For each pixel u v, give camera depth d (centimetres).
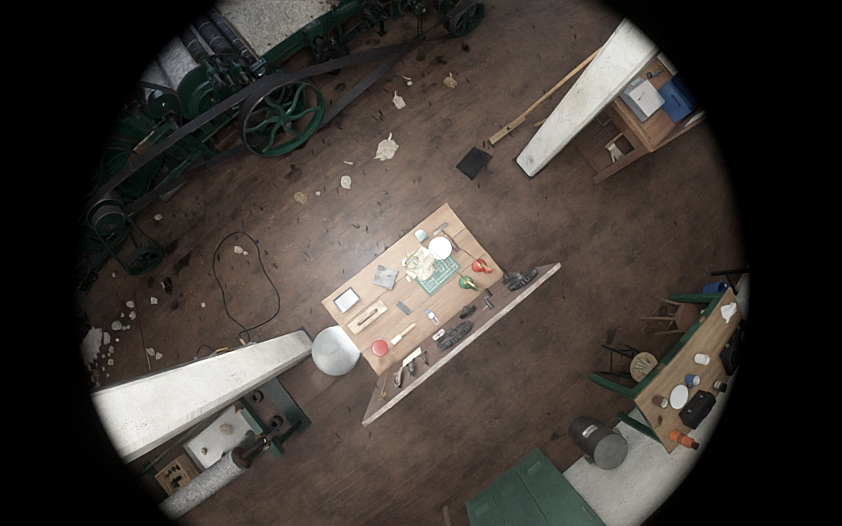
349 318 198.2
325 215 291.0
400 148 294.8
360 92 280.1
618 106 207.3
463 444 279.3
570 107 191.2
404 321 198.1
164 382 109.1
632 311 286.3
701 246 290.2
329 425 280.1
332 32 302.5
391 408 281.1
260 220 290.7
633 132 216.8
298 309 286.1
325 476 277.3
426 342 183.1
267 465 277.6
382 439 279.5
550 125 219.6
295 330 285.0
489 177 293.3
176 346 283.8
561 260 289.0
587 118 186.7
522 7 305.2
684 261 289.2
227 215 291.0
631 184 293.5
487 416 280.8
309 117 296.7
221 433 278.7
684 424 205.0
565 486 211.9
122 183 238.8
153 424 91.8
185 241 289.6
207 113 207.7
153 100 197.3
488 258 200.5
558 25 304.1
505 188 292.8
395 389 133.7
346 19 263.6
